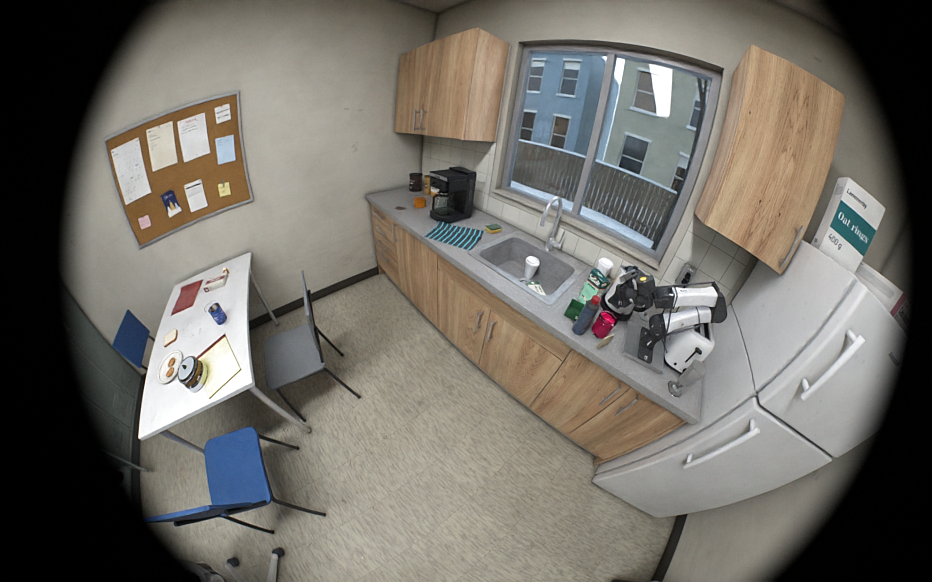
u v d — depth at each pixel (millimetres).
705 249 776
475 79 1047
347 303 1899
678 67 581
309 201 1436
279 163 1109
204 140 569
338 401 1147
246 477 320
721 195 485
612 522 637
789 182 267
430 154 1962
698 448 402
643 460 627
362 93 1312
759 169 346
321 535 413
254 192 1040
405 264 1716
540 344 984
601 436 883
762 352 341
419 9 1122
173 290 594
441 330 1666
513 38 1013
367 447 957
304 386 1142
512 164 1535
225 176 803
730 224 486
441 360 1611
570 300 996
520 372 1163
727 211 483
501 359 1244
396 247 1738
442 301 1484
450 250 1214
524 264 1480
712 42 364
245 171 913
